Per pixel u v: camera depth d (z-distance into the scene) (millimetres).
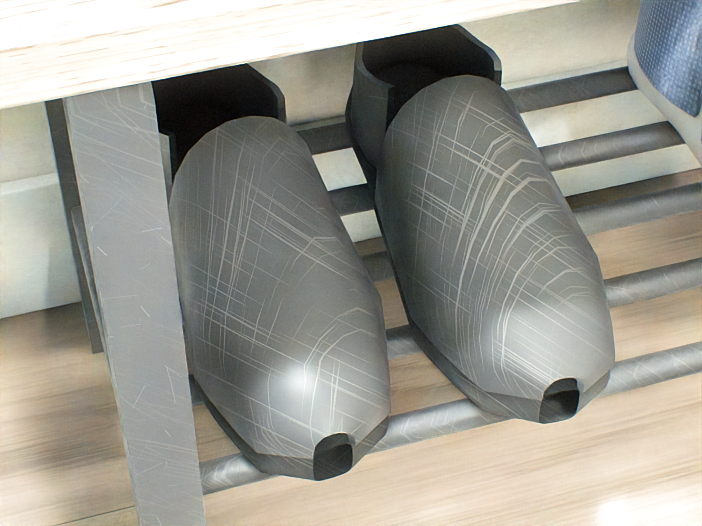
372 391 677
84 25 469
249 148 722
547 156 862
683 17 822
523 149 745
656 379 753
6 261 933
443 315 714
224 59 493
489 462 889
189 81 842
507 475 882
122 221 543
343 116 942
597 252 1011
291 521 859
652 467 886
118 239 549
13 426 907
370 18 499
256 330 682
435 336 725
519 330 690
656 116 1017
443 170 734
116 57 479
